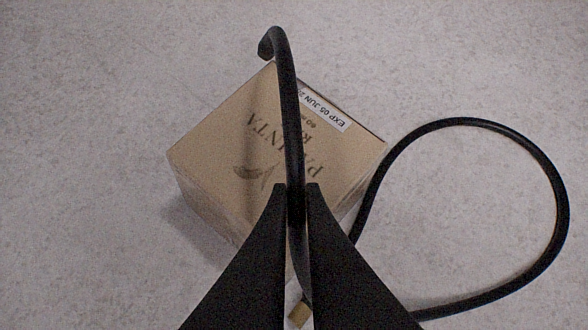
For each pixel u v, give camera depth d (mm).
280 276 84
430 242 242
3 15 296
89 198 242
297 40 301
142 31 297
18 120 261
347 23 311
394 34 309
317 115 201
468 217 250
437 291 230
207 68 286
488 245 243
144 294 221
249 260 86
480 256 240
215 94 277
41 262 225
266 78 209
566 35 318
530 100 290
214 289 76
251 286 76
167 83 279
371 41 305
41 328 211
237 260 86
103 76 279
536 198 258
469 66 300
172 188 247
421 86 290
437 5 324
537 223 251
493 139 274
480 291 231
